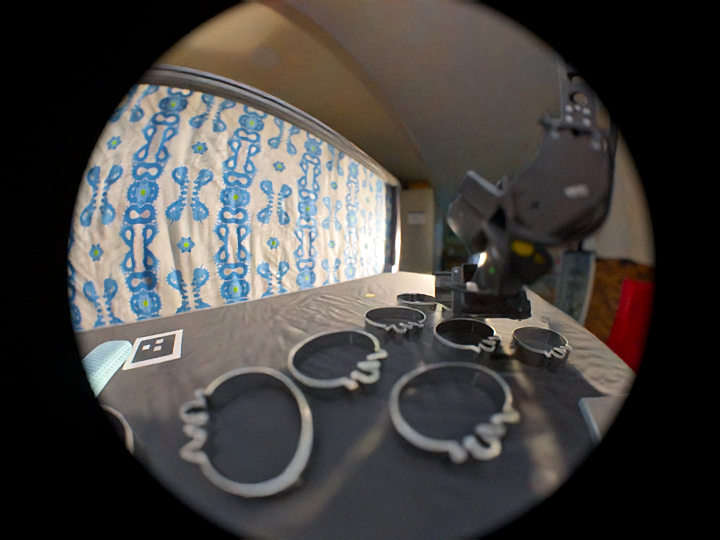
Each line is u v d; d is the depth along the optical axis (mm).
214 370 113
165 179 143
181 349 120
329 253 559
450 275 232
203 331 176
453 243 4922
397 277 764
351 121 1040
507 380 108
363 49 434
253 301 344
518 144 977
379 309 288
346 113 937
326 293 458
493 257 113
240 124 234
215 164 224
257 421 76
